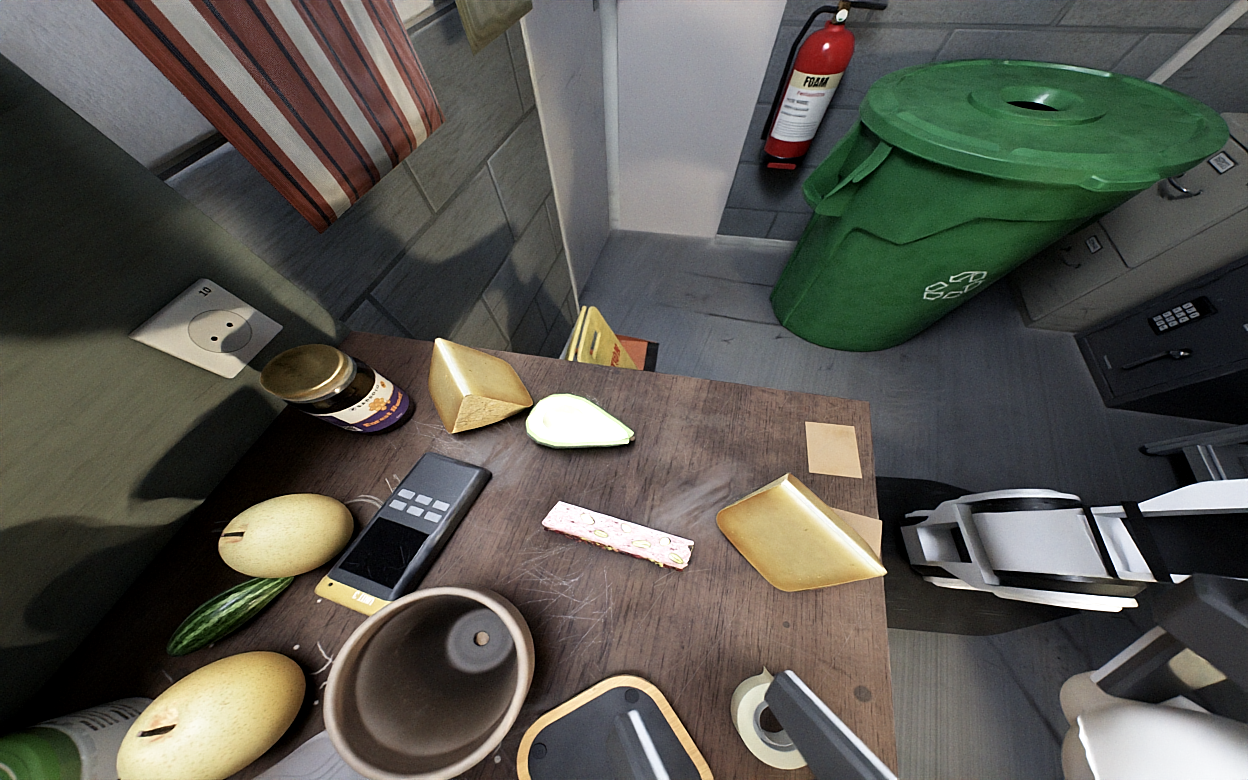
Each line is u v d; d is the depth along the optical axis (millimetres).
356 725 220
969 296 1191
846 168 1029
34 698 298
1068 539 509
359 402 349
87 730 251
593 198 1584
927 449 1286
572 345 828
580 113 1225
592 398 432
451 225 679
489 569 339
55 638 301
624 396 432
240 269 359
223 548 285
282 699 261
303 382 316
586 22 1099
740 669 295
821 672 292
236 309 356
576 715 270
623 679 280
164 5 242
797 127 1223
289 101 322
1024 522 556
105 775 242
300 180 345
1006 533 571
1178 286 1254
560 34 971
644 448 397
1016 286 1650
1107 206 837
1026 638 996
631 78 1340
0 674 278
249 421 402
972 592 916
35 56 241
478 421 382
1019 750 882
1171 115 824
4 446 253
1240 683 127
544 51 917
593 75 1249
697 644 304
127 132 286
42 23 241
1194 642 139
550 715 270
